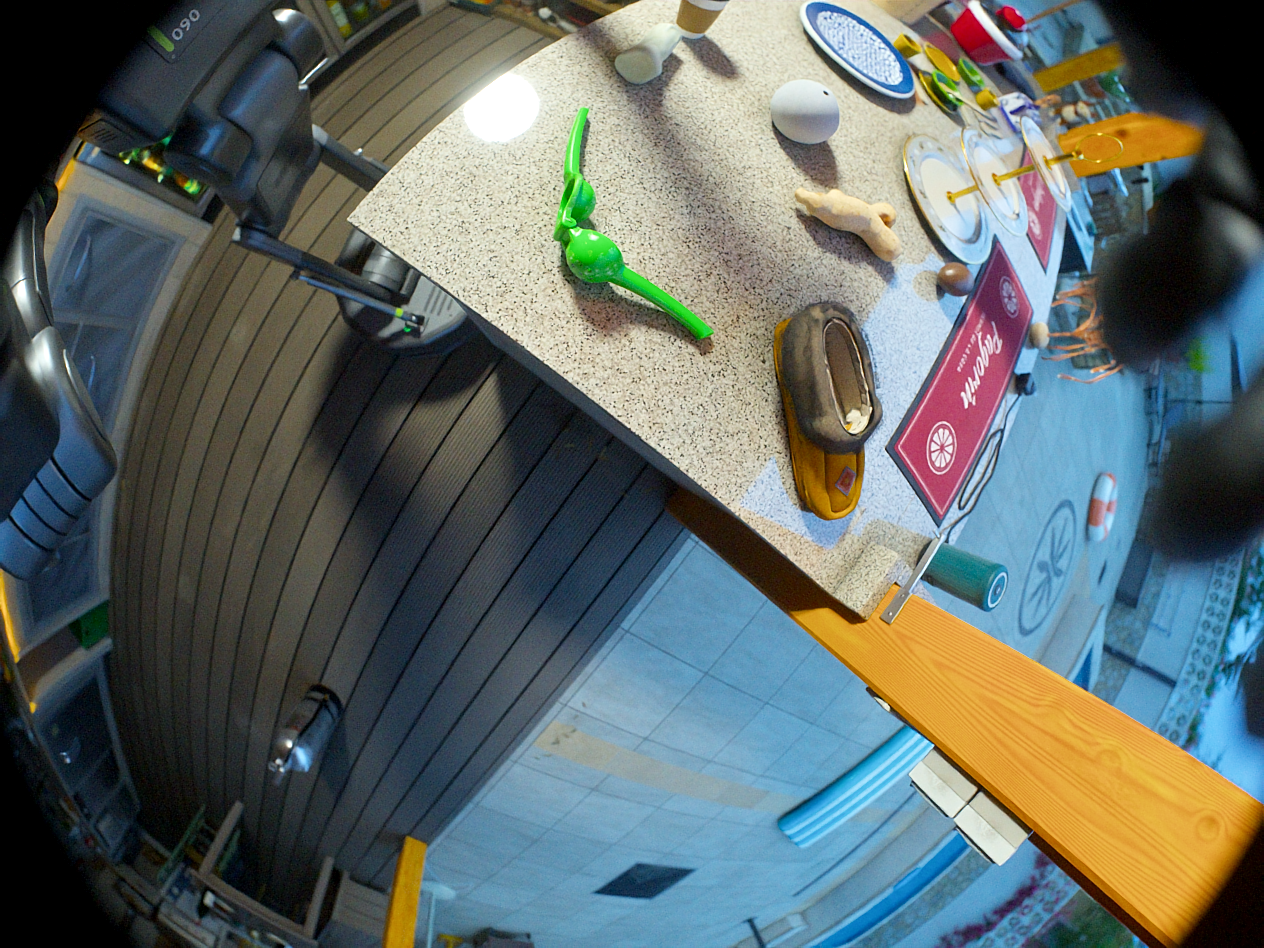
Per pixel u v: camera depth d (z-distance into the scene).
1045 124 0.505
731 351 0.438
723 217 0.399
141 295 0.529
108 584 0.758
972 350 0.531
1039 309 0.581
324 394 1.067
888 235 0.408
